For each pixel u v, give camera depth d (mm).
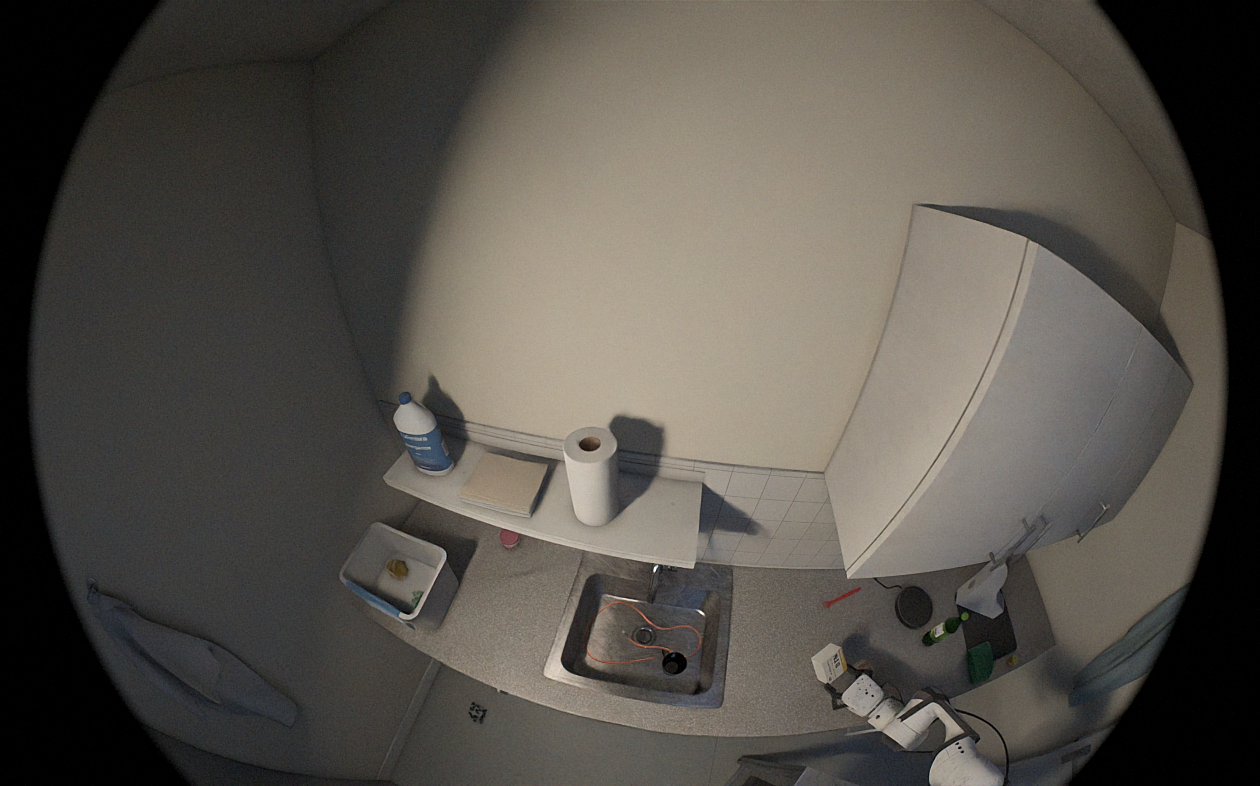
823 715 546
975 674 416
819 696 605
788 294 569
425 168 563
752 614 893
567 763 885
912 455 410
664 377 722
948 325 346
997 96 216
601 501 692
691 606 1065
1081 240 246
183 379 314
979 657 463
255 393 544
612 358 724
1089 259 249
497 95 465
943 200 387
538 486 805
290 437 665
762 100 401
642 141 483
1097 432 199
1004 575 540
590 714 633
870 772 573
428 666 1163
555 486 841
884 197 427
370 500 992
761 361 652
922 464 379
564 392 802
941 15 174
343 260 735
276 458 610
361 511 942
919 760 489
